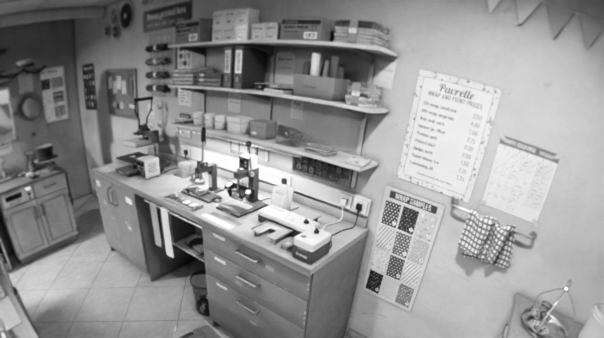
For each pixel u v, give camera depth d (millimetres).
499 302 1748
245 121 2017
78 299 2538
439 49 1330
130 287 2751
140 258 2741
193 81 2082
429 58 1379
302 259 1641
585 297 1427
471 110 1390
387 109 1603
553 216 1381
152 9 2169
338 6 1472
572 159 1212
